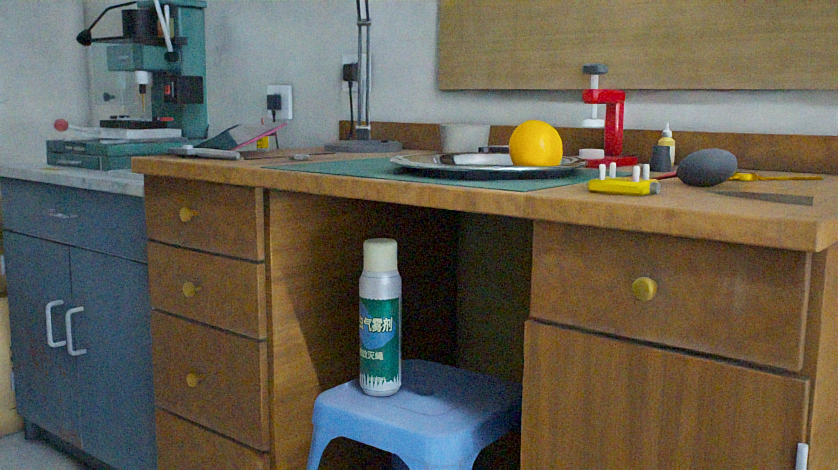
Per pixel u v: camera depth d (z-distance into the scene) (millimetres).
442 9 1689
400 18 1786
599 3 1463
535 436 1020
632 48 1433
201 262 1439
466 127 1543
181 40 2018
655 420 912
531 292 998
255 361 1373
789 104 1294
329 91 1956
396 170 1249
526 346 1012
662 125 1432
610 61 1463
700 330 865
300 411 1432
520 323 1659
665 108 1425
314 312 1432
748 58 1309
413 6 1759
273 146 2113
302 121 2030
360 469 1574
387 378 1260
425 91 1766
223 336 1423
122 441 1802
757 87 1306
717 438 868
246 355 1387
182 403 1535
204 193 1408
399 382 1280
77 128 1941
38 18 2531
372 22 1840
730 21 1320
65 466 2017
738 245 829
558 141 1138
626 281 914
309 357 1435
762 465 840
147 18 2010
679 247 869
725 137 1346
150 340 1675
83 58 2656
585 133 1510
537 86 1566
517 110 1621
